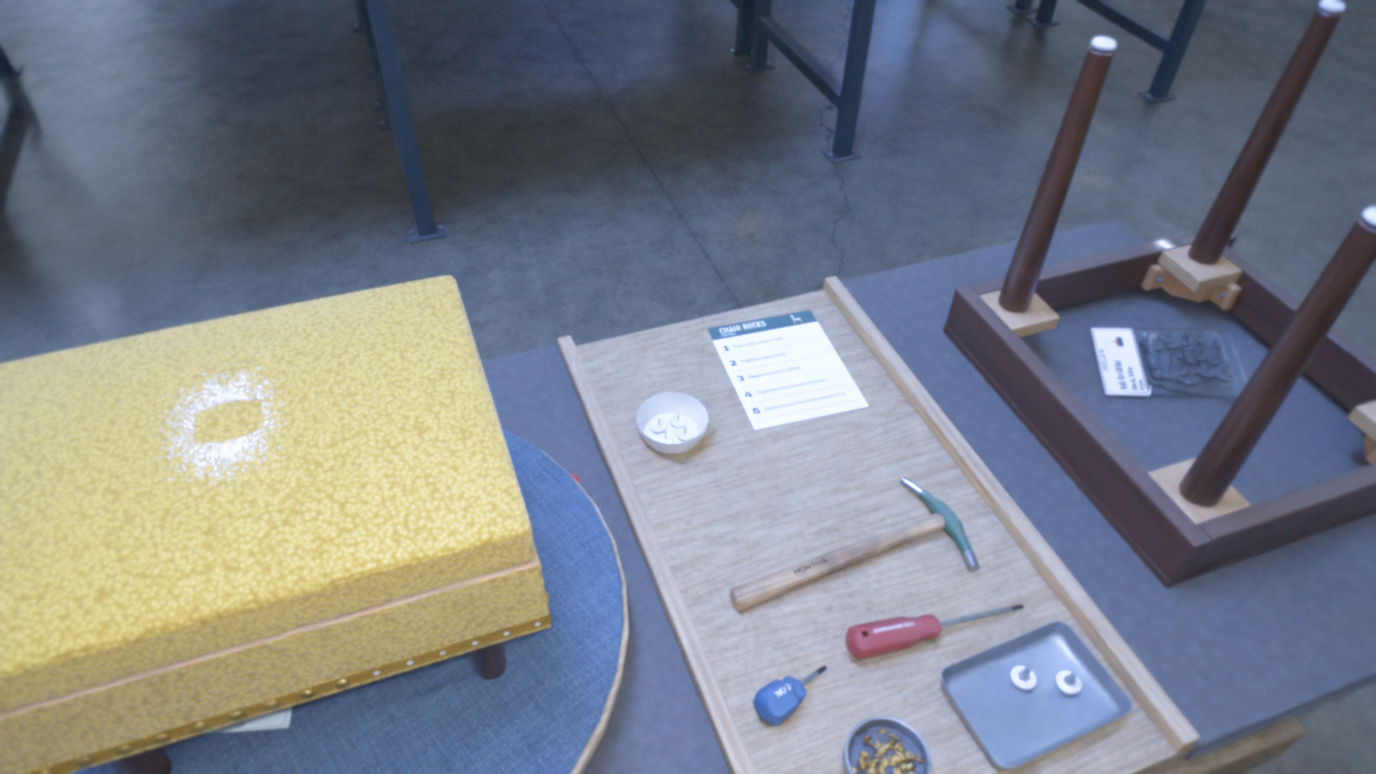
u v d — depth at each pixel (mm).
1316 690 913
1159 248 1313
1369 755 1441
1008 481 1101
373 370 739
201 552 615
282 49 3181
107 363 747
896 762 854
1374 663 935
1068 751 873
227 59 3120
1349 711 1493
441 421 707
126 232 2396
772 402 1201
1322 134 2854
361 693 835
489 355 2076
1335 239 2448
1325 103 3001
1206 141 2813
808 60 2769
